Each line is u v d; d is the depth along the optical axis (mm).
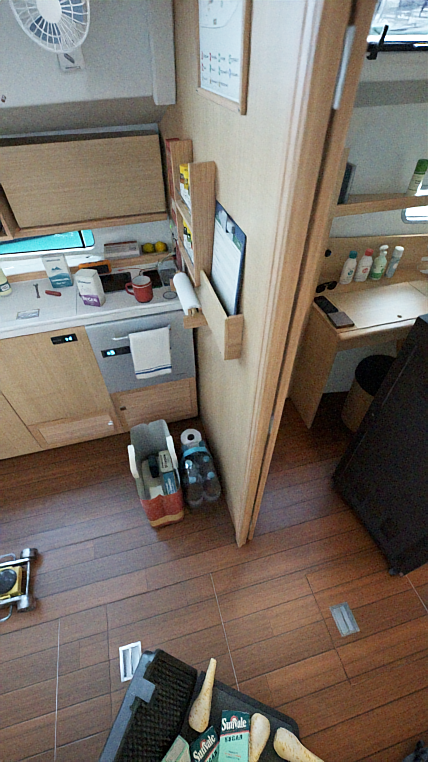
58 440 1875
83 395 1674
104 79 986
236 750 979
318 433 2041
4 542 1628
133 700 858
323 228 521
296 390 2124
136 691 877
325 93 387
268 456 1030
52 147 1333
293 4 384
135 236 1753
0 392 1528
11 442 1786
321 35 343
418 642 1334
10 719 1199
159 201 1579
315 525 1662
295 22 387
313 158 436
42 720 1196
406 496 1267
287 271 542
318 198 488
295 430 2060
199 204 845
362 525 1657
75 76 968
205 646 1338
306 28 353
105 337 1444
